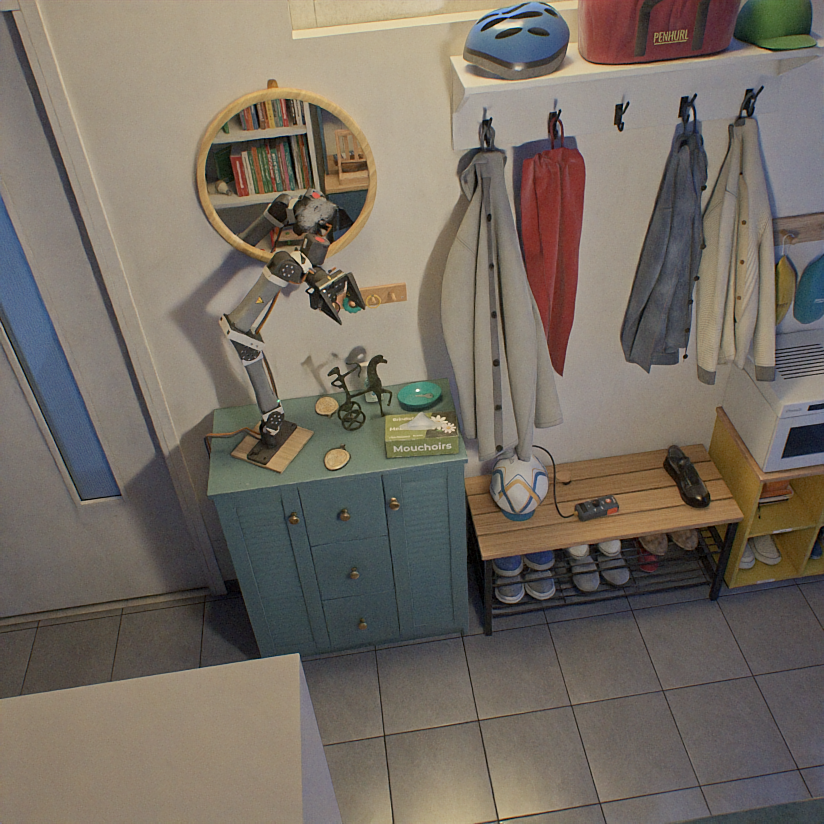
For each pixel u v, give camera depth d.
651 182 2.450
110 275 2.389
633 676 2.949
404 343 2.693
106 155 2.185
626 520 2.885
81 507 2.982
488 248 2.326
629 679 2.942
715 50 2.028
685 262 2.464
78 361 2.605
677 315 2.555
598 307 2.708
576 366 2.851
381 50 2.113
